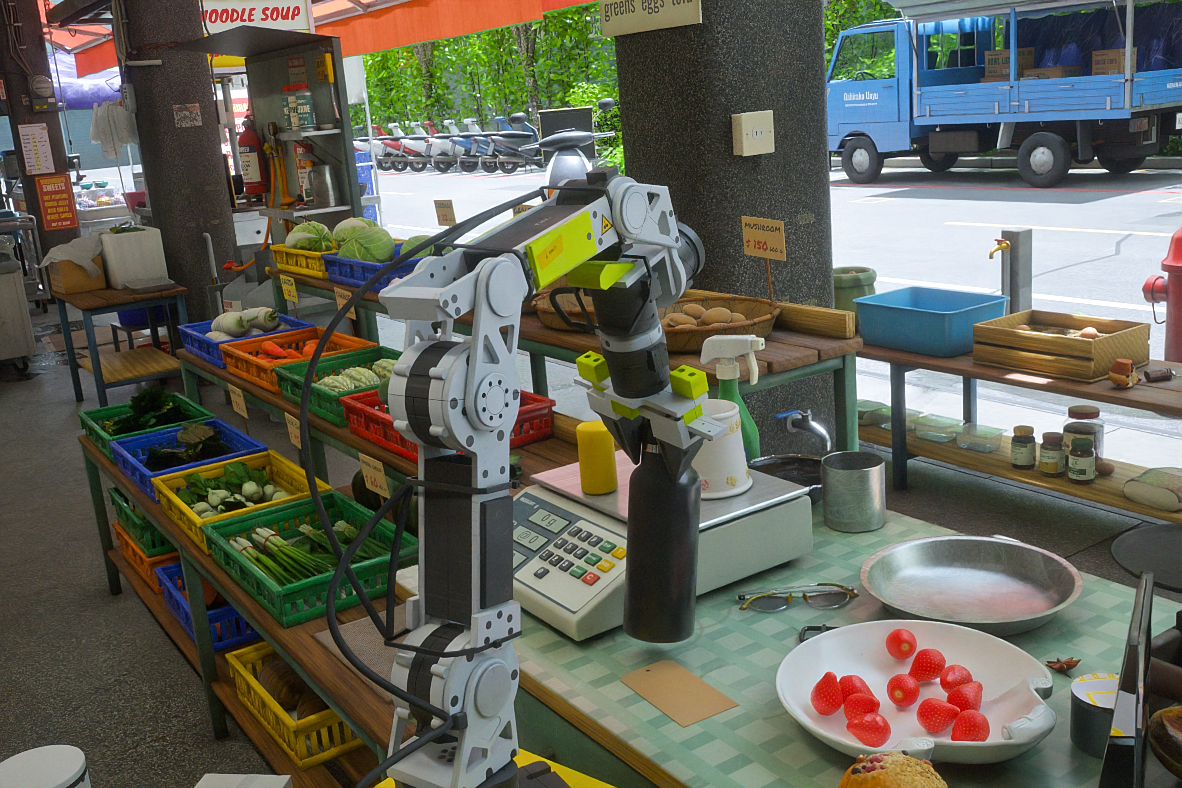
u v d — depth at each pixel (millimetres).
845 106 14272
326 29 9231
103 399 5575
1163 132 12181
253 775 2113
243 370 3054
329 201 4860
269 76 5383
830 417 2619
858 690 1046
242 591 2193
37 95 9509
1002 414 4574
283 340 3247
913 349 3744
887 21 13587
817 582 1357
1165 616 1205
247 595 2173
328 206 4863
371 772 812
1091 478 3360
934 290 3988
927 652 1089
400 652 916
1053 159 12121
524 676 1208
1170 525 1075
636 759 1048
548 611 1271
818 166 2480
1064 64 13420
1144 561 1018
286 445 4997
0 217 9934
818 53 2432
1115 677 1002
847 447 2083
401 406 880
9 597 3582
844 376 2052
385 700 1739
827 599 1310
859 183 14381
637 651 1227
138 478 2861
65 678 3012
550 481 1487
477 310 864
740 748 1032
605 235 994
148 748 2635
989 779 957
